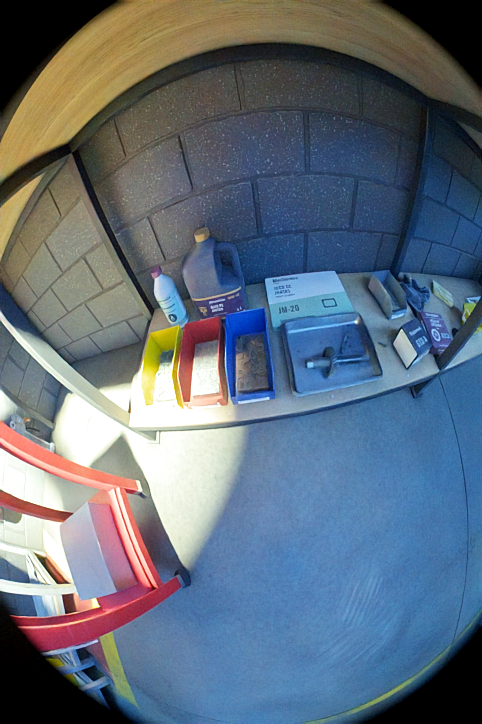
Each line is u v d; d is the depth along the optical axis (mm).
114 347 1050
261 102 303
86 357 1091
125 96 177
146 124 297
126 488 496
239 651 273
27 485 471
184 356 576
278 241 676
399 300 608
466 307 476
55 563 350
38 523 438
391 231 596
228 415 544
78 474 316
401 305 602
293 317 648
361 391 507
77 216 429
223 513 575
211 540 529
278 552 483
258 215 598
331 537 474
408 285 630
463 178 244
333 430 655
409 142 284
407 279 641
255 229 635
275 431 694
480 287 597
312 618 325
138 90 180
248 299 754
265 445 675
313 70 202
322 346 599
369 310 641
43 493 591
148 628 302
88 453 734
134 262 663
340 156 413
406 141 288
